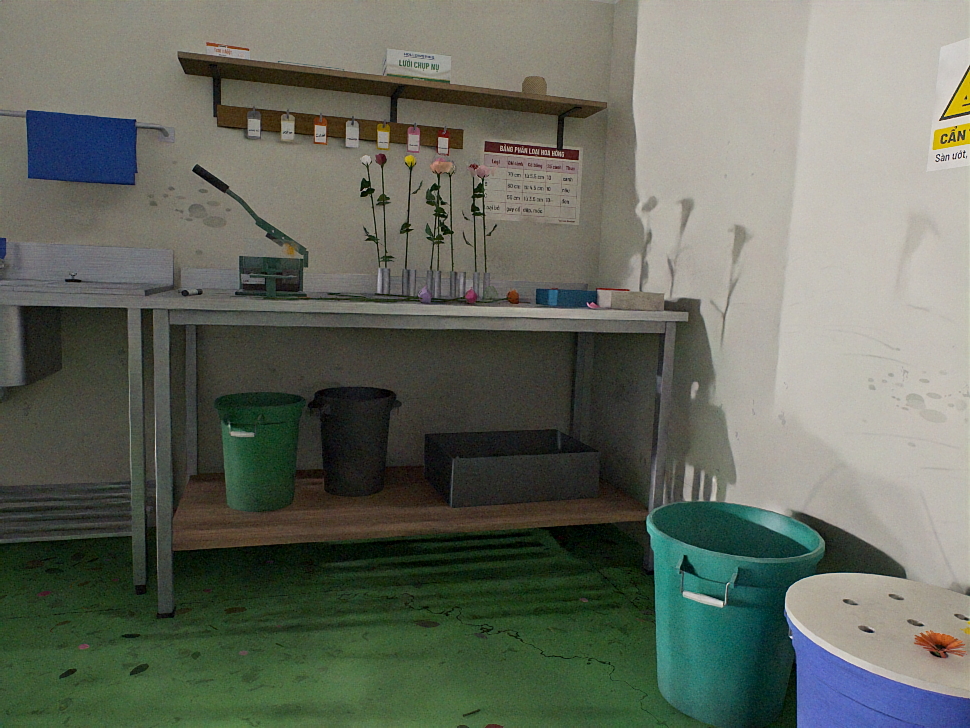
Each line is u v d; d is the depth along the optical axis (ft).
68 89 7.541
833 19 5.530
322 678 5.399
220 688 5.218
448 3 8.522
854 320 5.317
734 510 5.804
